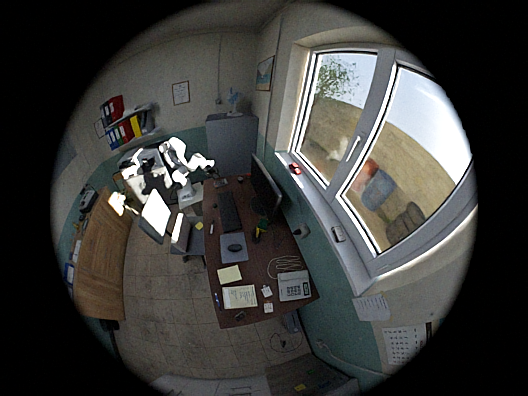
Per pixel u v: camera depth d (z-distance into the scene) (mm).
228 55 783
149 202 789
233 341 852
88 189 669
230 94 1072
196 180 2198
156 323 741
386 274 388
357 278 444
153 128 1124
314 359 569
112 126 657
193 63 725
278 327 1016
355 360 226
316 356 650
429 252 179
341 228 601
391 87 162
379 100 235
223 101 1315
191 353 617
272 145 1093
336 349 424
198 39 443
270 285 742
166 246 1470
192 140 1606
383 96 209
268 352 786
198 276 1312
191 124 1410
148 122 966
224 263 804
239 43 660
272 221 921
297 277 710
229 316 578
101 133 625
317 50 333
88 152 541
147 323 682
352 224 546
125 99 587
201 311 1035
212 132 1244
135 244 1344
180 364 438
